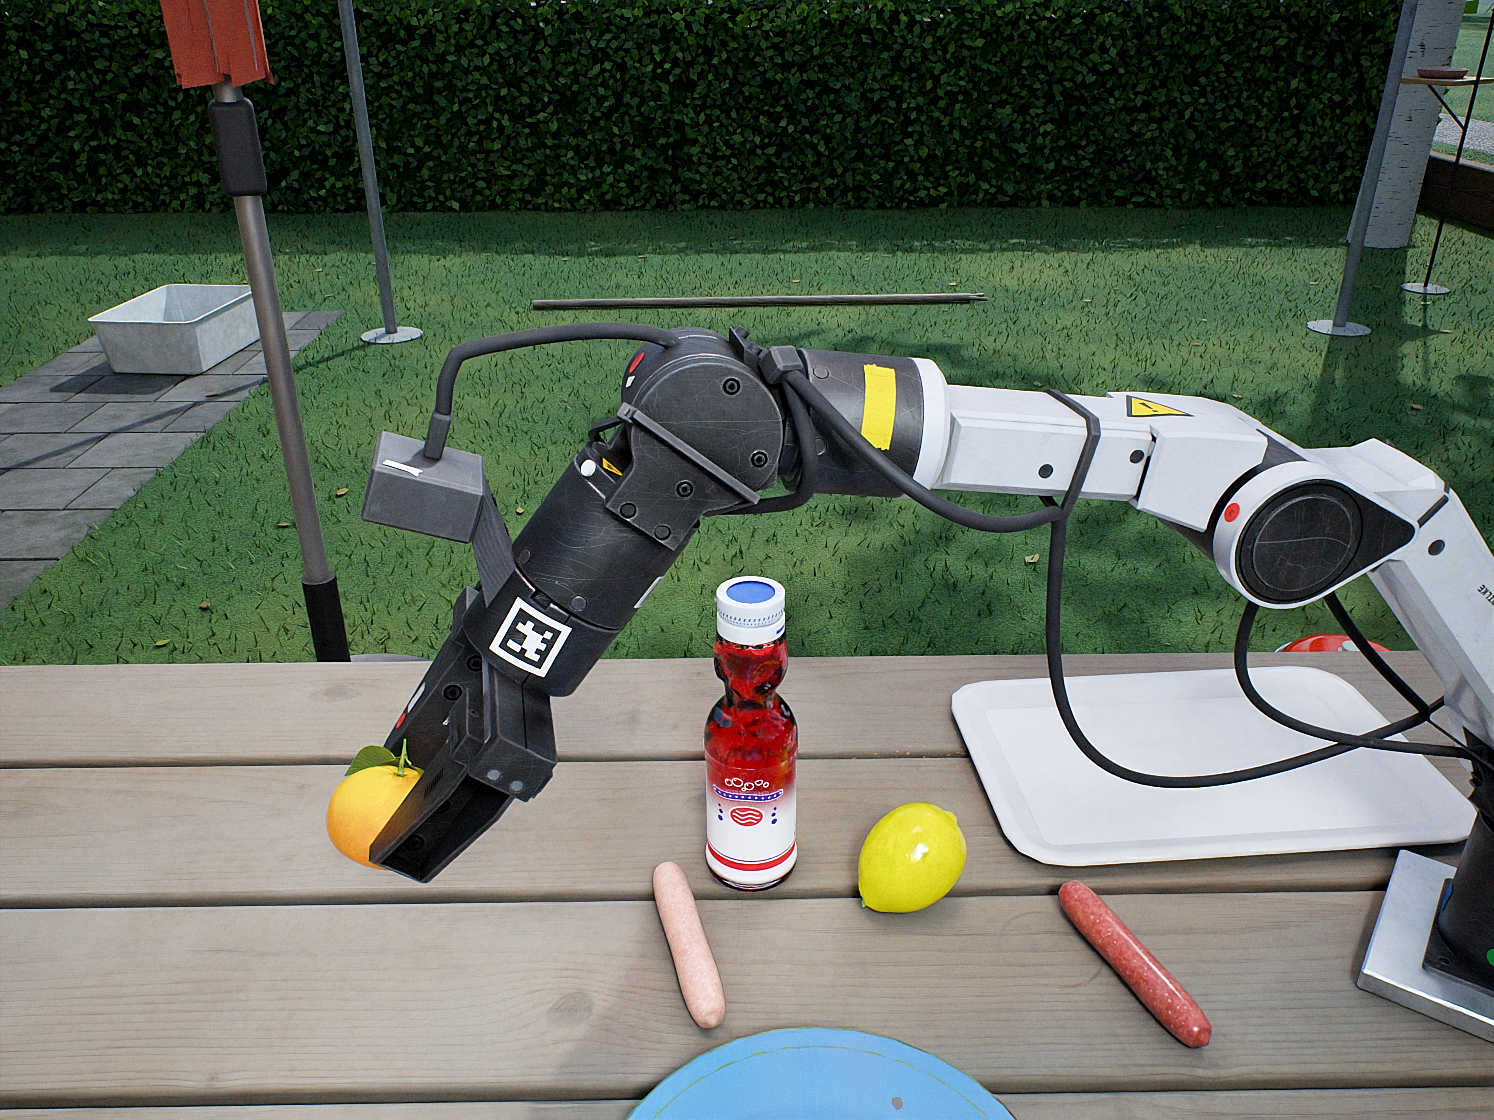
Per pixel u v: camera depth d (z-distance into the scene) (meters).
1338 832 0.788
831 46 6.868
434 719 0.535
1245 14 6.826
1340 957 0.704
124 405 3.919
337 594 2.012
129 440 3.621
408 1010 0.670
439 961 0.703
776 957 0.705
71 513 3.125
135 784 0.859
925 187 7.230
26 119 6.917
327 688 0.974
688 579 2.736
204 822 0.820
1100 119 7.070
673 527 0.447
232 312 4.386
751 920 0.733
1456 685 0.590
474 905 0.745
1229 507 0.486
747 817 0.726
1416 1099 0.614
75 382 4.142
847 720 0.930
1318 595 0.499
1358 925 0.727
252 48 1.618
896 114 7.040
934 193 7.185
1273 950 0.709
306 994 0.681
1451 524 0.516
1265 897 0.750
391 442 0.457
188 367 4.193
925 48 6.828
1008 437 0.471
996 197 7.217
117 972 0.696
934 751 0.896
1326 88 6.990
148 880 0.767
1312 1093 0.618
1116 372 4.144
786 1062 0.610
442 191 7.125
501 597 0.469
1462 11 5.669
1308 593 0.498
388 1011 0.669
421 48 6.798
